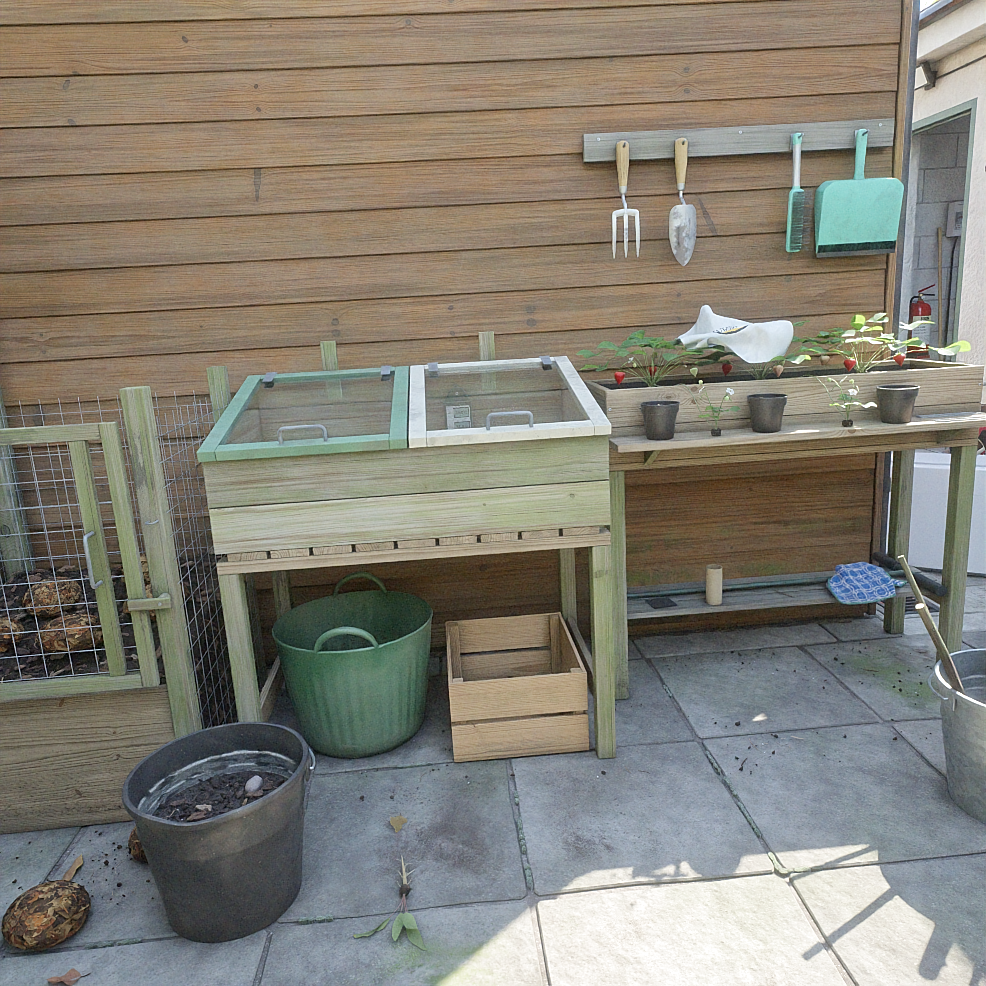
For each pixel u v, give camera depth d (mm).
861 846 1508
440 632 2252
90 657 1760
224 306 2195
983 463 2811
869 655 2285
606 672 1790
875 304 2332
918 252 5736
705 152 2169
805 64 2175
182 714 1658
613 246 2162
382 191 2161
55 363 2198
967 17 4163
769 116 2196
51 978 1305
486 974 1268
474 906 1419
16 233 2118
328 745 1888
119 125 2080
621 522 1998
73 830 1696
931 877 1422
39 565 2313
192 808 1470
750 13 2137
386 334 2244
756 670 2231
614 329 2294
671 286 2280
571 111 2156
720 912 1366
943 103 4691
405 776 1819
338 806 1723
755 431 1903
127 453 2265
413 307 2237
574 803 1683
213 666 1813
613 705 1809
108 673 1673
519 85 2130
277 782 1522
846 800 1645
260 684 2237
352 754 1887
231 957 1334
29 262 2133
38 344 2181
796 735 1894
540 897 1432
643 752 1857
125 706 1656
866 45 2178
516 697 1830
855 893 1394
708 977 1239
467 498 1676
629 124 2173
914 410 1992
